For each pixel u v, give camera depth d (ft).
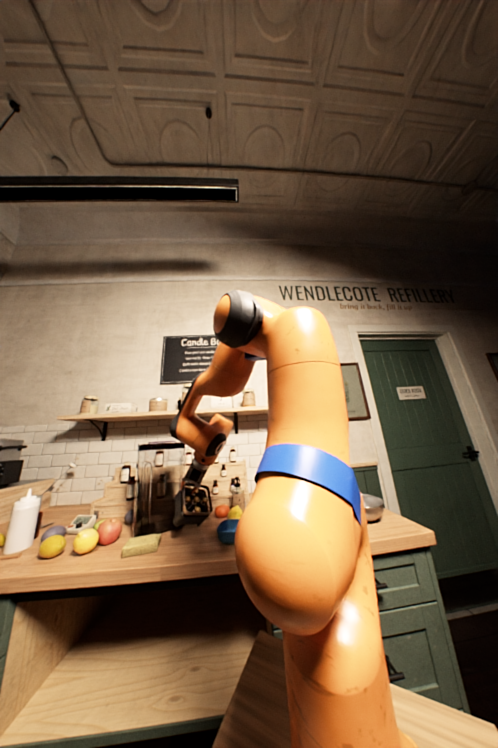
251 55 2.943
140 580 1.558
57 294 4.686
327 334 0.795
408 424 4.683
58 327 4.424
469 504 4.221
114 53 2.828
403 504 4.135
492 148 4.141
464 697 1.505
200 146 3.918
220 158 4.132
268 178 4.545
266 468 0.634
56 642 1.843
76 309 4.595
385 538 1.782
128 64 2.932
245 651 1.906
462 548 3.947
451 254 6.155
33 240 5.011
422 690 1.505
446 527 4.050
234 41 2.811
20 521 1.927
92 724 1.409
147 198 2.726
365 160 4.292
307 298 5.142
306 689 0.515
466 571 3.799
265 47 2.883
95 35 2.674
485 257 6.254
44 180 2.464
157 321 4.640
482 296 5.690
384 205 5.231
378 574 1.755
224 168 4.258
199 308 4.825
